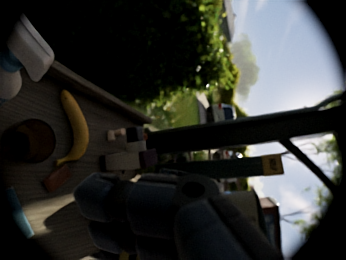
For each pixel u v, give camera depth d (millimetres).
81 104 451
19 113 294
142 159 425
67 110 385
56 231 316
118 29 1147
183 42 1333
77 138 391
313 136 1373
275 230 2248
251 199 716
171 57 1511
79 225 374
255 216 682
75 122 390
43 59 153
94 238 59
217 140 1784
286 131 1525
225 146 1662
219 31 1298
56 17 1018
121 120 611
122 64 1550
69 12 966
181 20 1093
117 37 1166
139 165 430
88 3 981
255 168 1187
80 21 1032
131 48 1342
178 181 53
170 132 2027
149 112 2477
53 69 344
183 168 1414
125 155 448
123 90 1866
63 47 1221
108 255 673
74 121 390
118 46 1349
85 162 432
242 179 13438
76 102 404
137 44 1329
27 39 135
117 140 572
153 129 2493
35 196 295
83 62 1339
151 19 1100
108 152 521
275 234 2229
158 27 1229
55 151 358
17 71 184
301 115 1499
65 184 365
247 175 1199
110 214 51
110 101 518
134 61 1462
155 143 2089
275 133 1564
